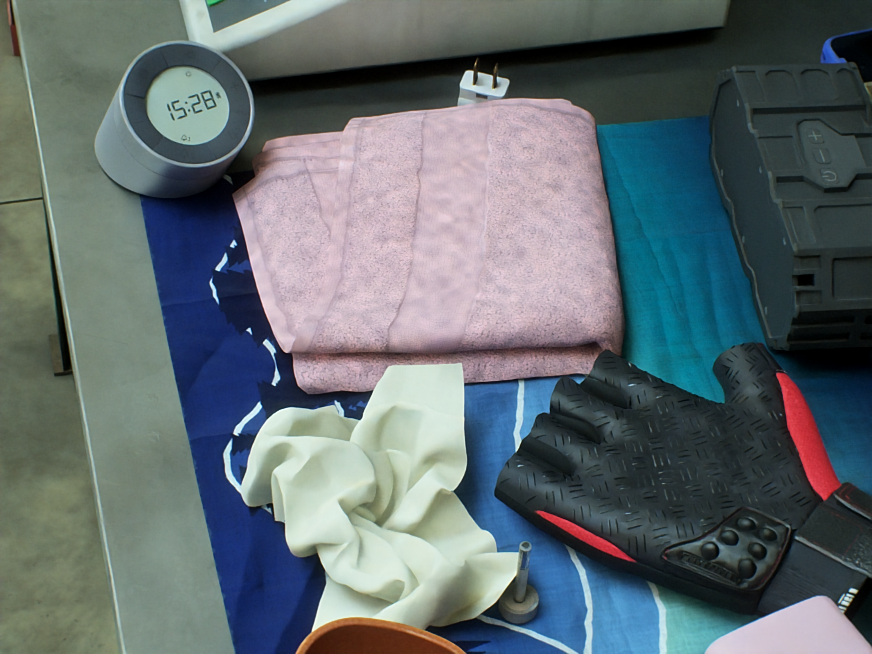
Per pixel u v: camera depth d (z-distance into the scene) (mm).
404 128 1257
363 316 1146
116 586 1056
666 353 1185
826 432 1153
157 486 1101
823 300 1136
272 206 1223
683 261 1238
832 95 1226
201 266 1211
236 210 1245
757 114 1213
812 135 1200
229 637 1039
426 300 1157
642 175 1287
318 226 1210
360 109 1315
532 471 1068
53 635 2006
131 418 1132
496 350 1158
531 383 1162
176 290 1197
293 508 1049
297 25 1280
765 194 1186
